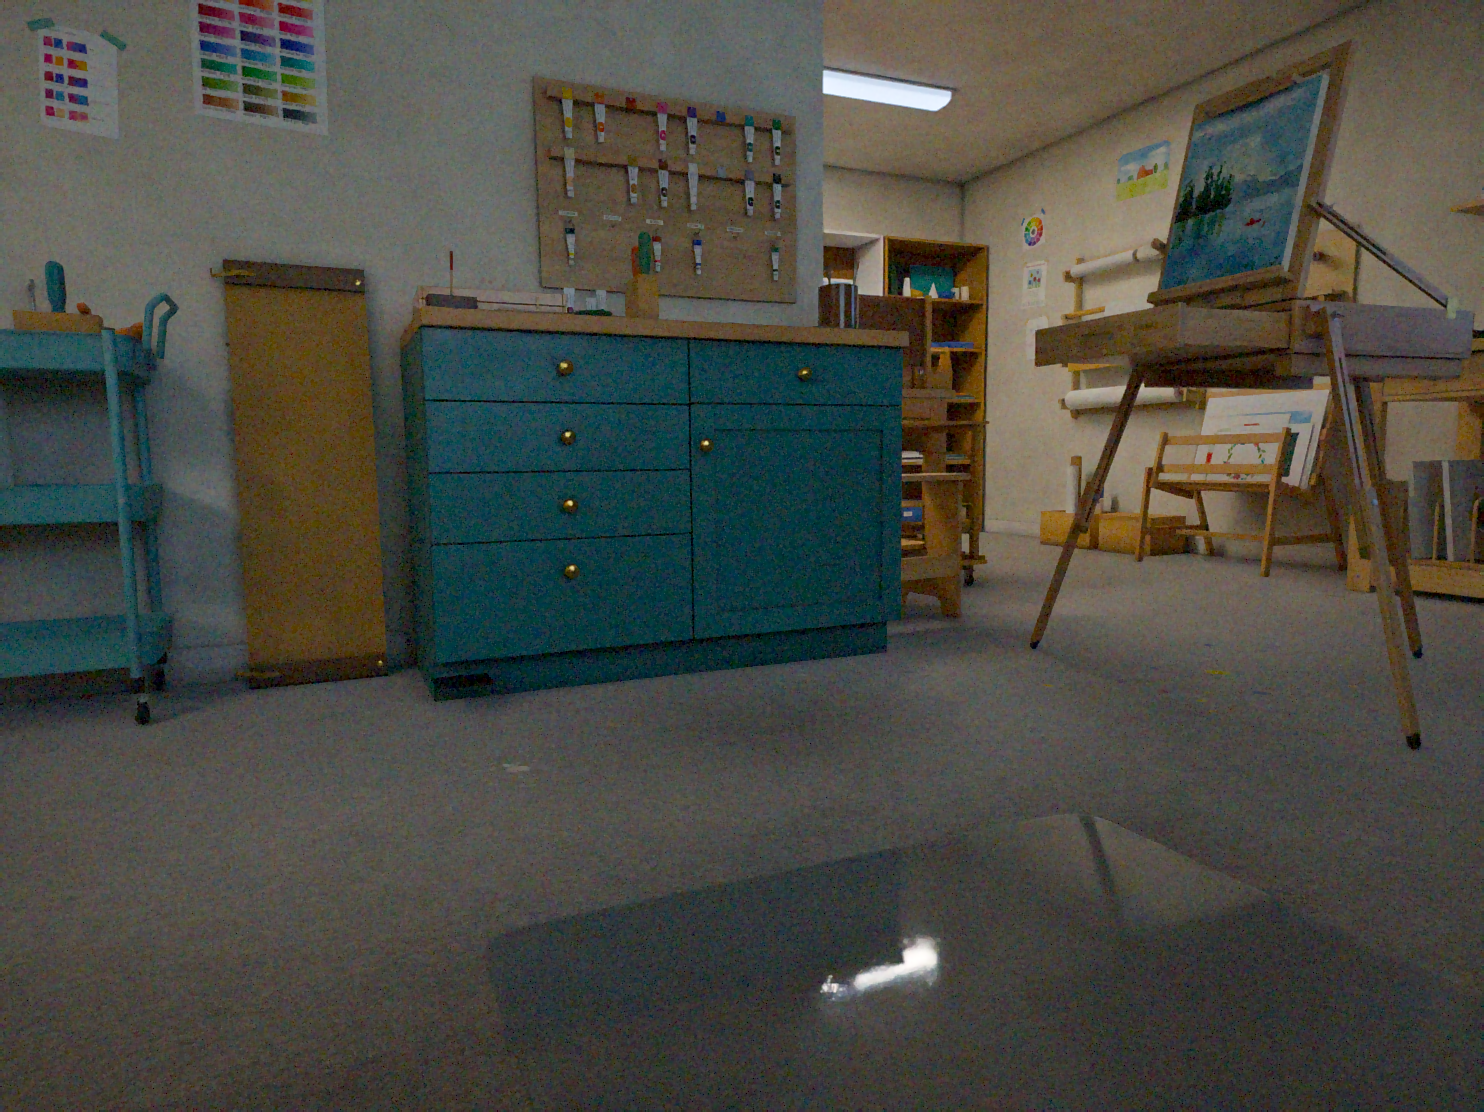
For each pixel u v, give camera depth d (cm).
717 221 277.7
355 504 238.8
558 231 259.5
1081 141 569.3
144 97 221.2
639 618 224.9
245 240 231.3
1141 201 530.9
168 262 225.5
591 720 197.4
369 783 161.1
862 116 537.9
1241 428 458.9
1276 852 130.3
